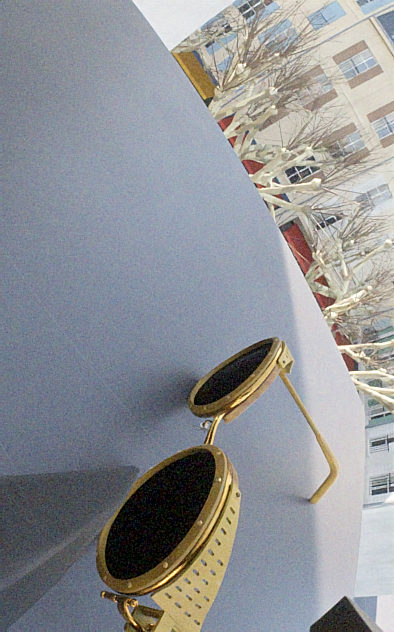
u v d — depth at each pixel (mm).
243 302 230
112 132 179
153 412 132
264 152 12990
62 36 174
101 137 169
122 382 125
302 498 204
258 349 152
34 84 141
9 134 120
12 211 111
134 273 153
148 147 205
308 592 172
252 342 220
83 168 149
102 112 178
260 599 138
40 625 69
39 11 164
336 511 243
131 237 160
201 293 192
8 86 127
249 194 334
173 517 80
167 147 226
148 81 247
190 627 65
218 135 333
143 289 154
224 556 69
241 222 284
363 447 364
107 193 157
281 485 188
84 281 128
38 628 68
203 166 265
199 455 102
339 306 8440
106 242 145
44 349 105
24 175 120
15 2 148
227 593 124
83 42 191
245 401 120
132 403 125
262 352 142
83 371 114
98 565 80
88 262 133
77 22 195
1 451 83
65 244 126
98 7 233
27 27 150
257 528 156
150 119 223
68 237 129
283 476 194
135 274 153
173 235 190
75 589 81
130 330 138
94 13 222
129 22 273
